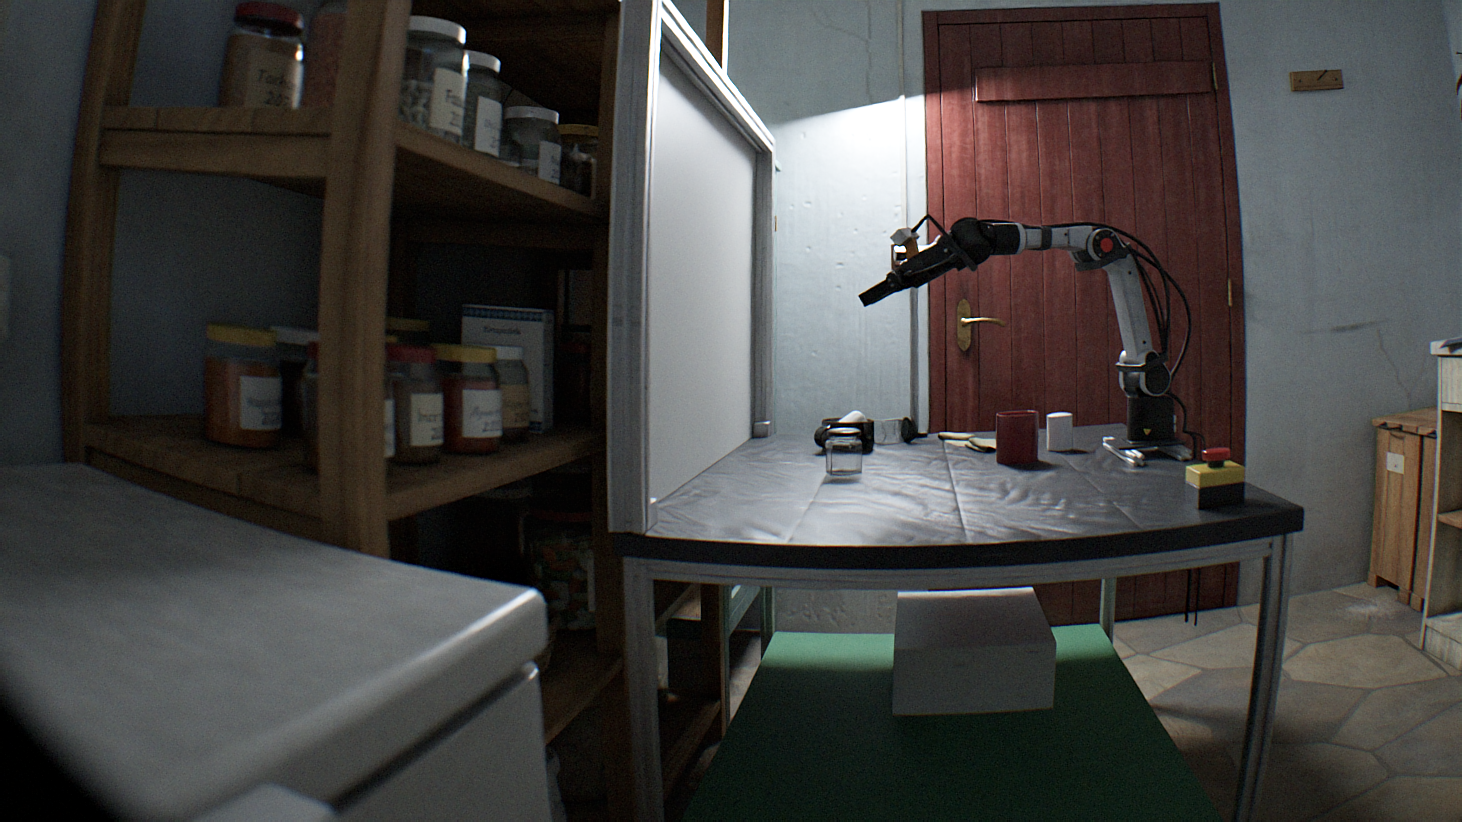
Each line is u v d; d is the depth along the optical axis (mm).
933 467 1611
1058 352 2711
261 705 284
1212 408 2593
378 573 532
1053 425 1734
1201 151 2836
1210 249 2742
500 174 981
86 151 755
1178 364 1613
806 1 3134
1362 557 2354
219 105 884
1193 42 2942
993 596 1809
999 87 2959
